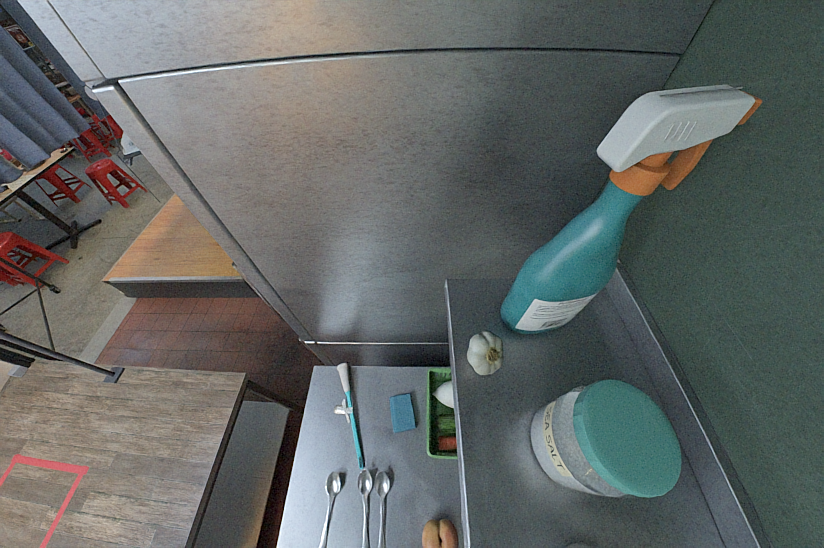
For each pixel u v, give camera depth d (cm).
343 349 94.9
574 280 24.0
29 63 138.8
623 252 34.9
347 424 76.8
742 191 20.7
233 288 199.9
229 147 34.5
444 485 67.2
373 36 25.1
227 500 115.6
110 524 70.7
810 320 16.4
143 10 22.9
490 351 28.7
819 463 15.6
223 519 111.4
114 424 87.3
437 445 72.5
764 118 18.7
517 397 28.9
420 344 89.6
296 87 28.8
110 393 93.9
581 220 21.8
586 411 18.6
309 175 38.0
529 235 46.9
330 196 40.9
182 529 70.3
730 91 13.7
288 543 61.1
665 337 28.6
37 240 269.3
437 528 57.5
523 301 28.2
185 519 71.7
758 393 19.5
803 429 16.5
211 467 79.5
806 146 16.3
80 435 85.2
